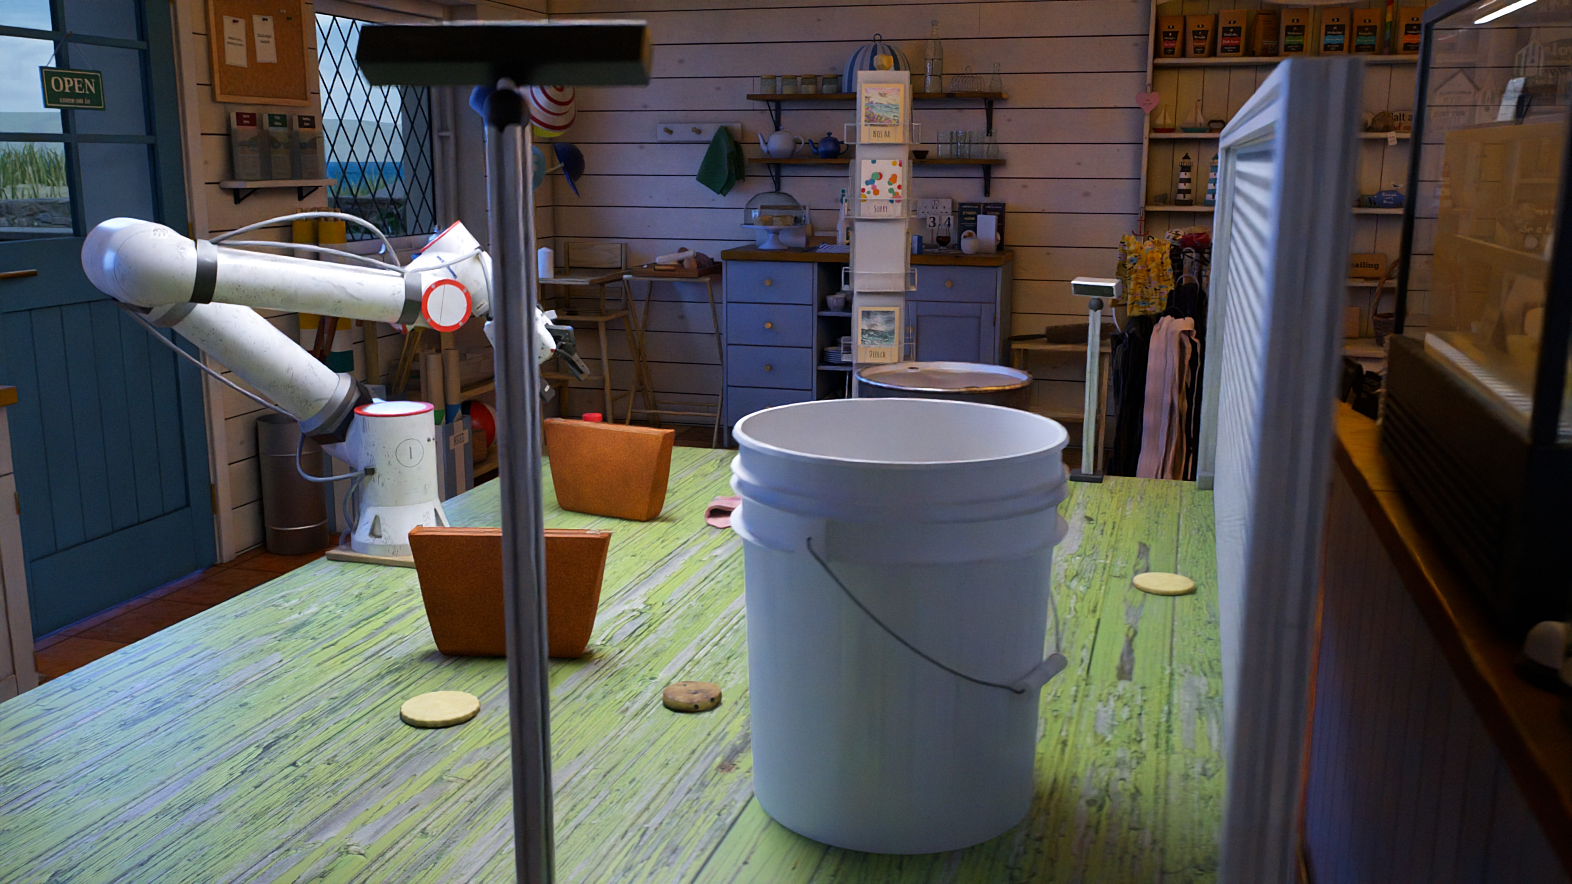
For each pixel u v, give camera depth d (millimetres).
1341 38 5387
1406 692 1581
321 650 1662
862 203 3877
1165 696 1529
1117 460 4363
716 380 6608
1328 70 631
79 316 3787
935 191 6140
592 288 6524
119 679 1568
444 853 1179
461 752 1379
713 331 6562
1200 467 2511
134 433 4019
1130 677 1585
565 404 6787
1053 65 5895
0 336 3518
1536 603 1068
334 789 1297
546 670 873
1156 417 4245
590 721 1456
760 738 1245
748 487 1200
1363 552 1951
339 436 2060
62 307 3726
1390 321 5383
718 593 1884
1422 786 1463
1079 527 2228
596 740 1408
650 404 6668
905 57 5928
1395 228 5639
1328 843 2121
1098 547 2114
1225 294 2438
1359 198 5591
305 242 4577
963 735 1162
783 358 6017
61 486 3760
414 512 2026
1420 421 1460
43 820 1235
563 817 1244
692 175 6441
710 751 1383
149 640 1694
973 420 1355
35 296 3620
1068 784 1313
